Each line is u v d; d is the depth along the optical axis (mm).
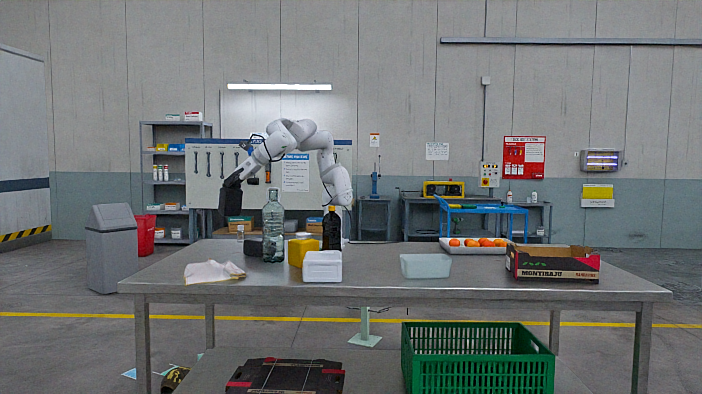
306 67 6987
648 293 1679
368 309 3423
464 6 6868
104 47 7016
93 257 4533
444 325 2354
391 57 6951
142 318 1764
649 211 7077
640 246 7126
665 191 7047
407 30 6913
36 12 6990
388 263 2065
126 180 7184
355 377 2268
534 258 1784
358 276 1838
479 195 6922
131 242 4620
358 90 7002
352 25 6921
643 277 5359
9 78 6365
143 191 6719
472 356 1967
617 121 6971
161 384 2632
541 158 7025
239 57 6992
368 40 6936
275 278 1795
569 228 7122
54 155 7172
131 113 7094
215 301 1761
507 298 1691
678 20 6829
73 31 7004
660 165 7015
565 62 6911
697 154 6991
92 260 4551
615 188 7057
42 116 7029
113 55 7024
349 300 1751
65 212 7245
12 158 6439
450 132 7030
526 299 1690
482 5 6862
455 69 6949
